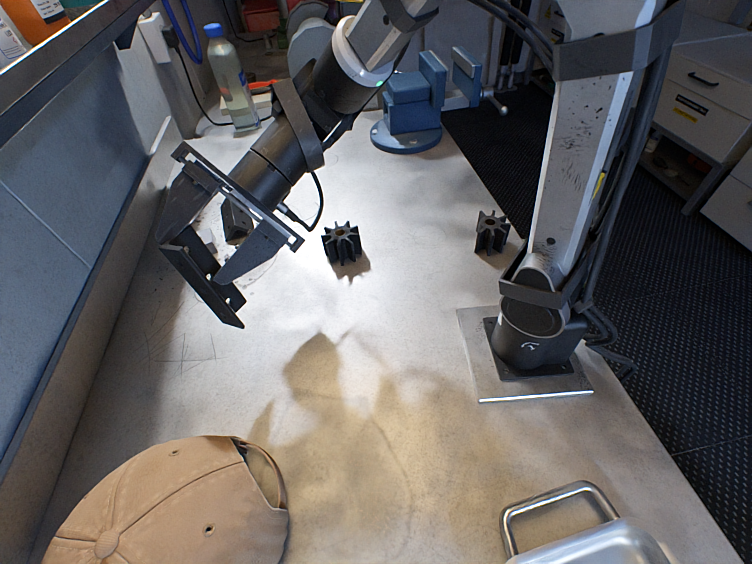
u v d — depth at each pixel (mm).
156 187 720
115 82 675
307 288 544
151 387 453
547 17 2693
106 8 458
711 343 1422
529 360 402
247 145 859
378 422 404
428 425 398
